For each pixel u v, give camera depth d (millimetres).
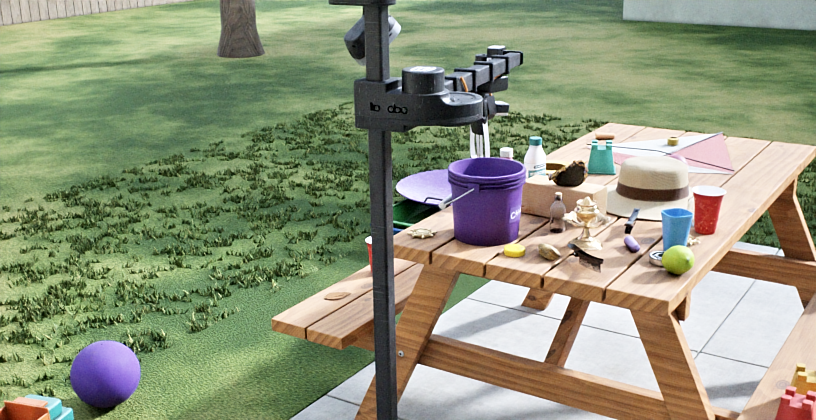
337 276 4134
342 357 3407
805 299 3185
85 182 5550
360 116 1920
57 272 4227
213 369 3336
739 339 3490
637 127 3495
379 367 2112
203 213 4958
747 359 3341
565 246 2332
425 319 2567
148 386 3227
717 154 3113
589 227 2278
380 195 1976
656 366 2232
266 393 3169
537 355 3395
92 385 2981
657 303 2028
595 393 2389
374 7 1852
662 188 2563
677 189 2569
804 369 2172
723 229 2431
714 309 3743
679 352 2190
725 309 3741
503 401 3092
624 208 2574
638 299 2049
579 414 3007
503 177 2275
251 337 3574
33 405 2757
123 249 4448
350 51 2020
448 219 2540
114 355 3021
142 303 3891
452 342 2607
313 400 3120
